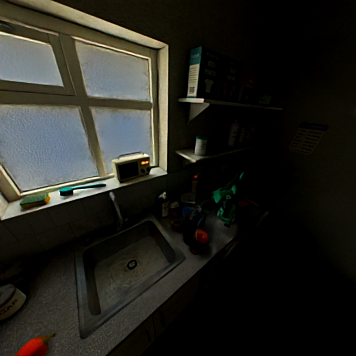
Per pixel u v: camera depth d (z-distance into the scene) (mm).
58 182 797
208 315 1230
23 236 669
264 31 1075
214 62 754
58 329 517
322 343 1125
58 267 704
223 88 868
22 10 480
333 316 1281
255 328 1176
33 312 553
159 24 640
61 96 631
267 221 1871
